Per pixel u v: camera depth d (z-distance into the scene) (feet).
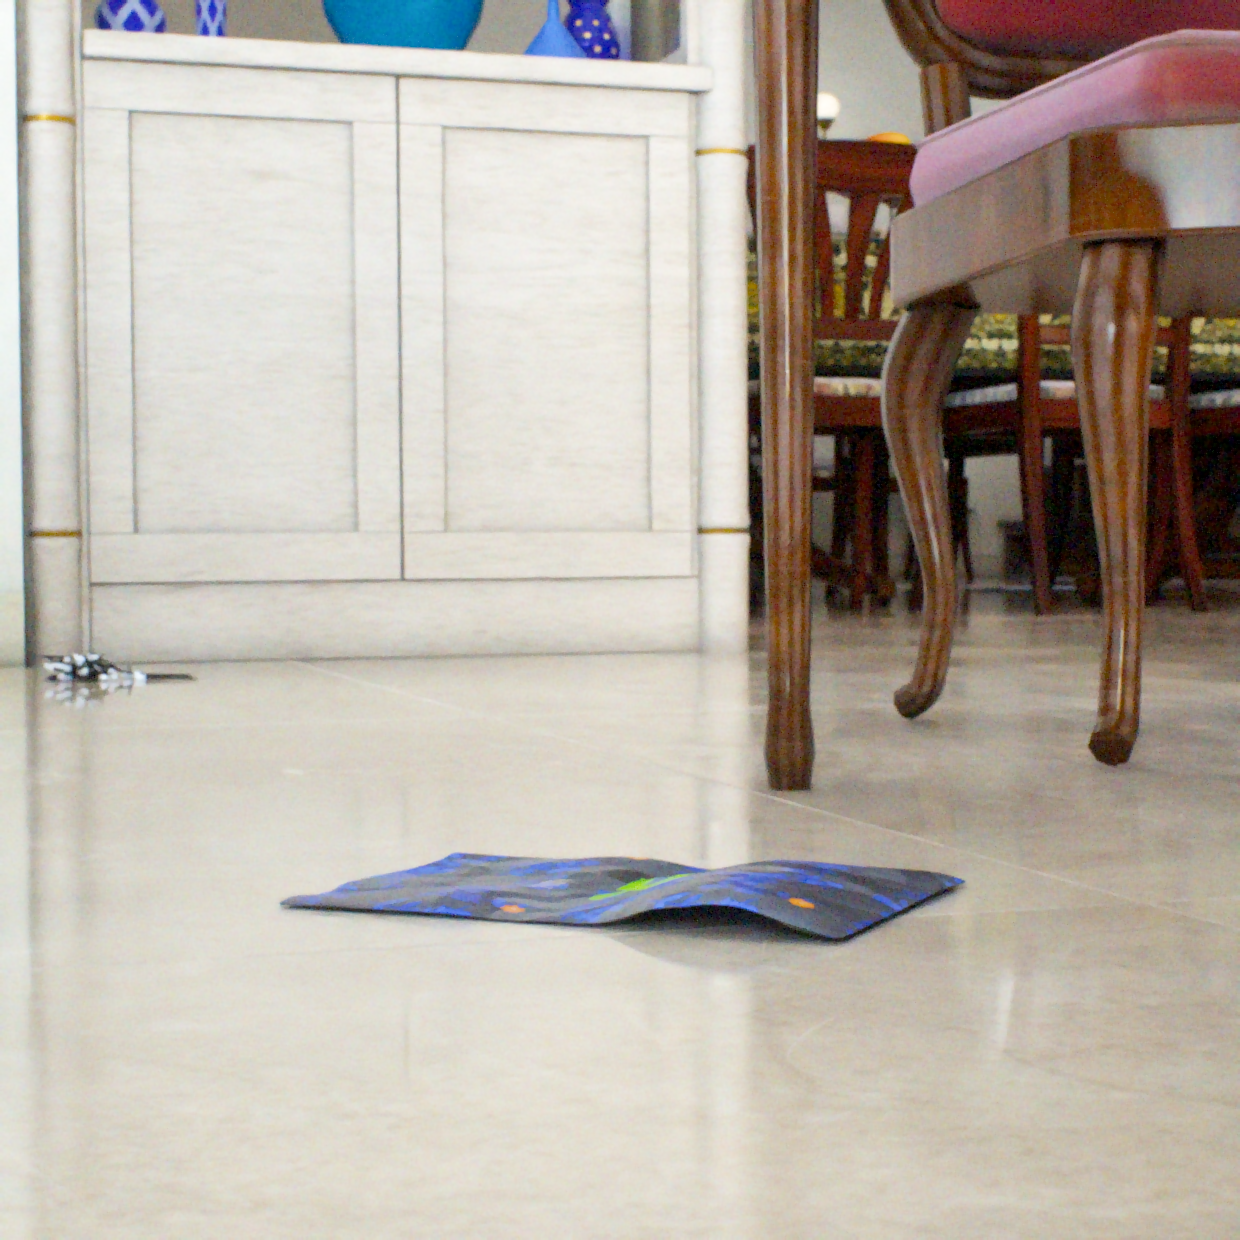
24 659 8.968
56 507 9.007
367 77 9.407
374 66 9.362
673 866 3.137
